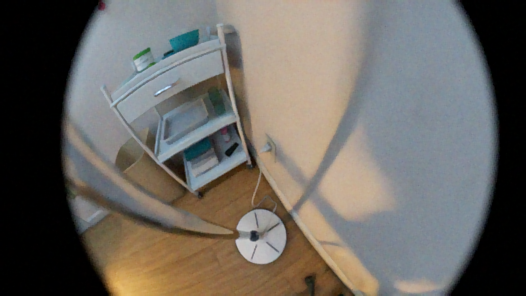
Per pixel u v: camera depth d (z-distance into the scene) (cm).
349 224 26.0
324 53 15.5
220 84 71.5
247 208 76.1
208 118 56.1
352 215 23.9
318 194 34.6
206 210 71.9
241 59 43.1
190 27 42.9
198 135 48.9
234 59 50.2
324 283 46.4
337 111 18.4
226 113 60.0
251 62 36.9
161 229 5.4
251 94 48.9
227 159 81.5
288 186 56.2
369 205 18.5
